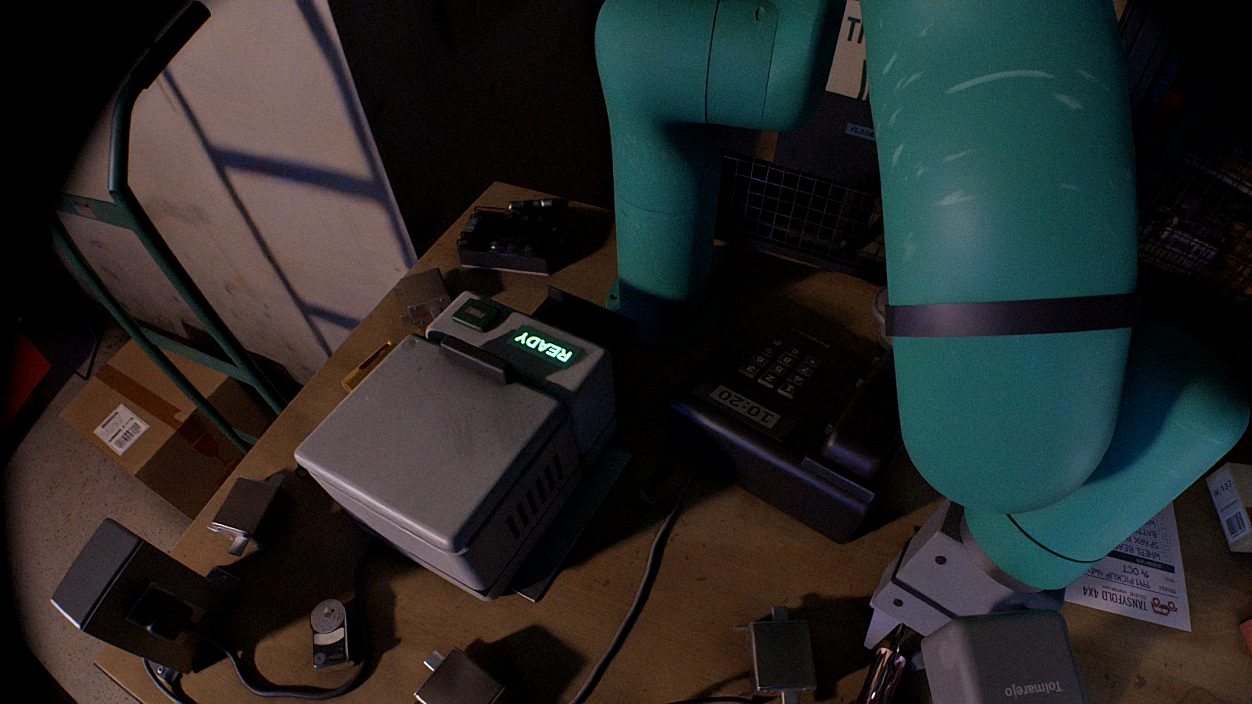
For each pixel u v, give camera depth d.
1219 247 1.474
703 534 0.505
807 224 2.062
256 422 1.524
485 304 0.469
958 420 0.197
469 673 0.410
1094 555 0.274
